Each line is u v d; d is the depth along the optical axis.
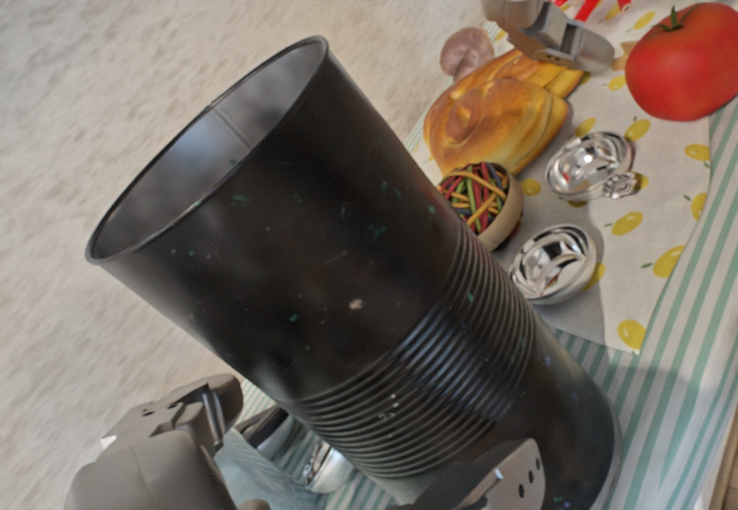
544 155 0.458
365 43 0.671
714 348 0.277
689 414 0.264
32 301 0.469
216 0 0.566
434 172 0.549
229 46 0.572
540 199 0.423
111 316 0.501
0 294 0.457
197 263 0.172
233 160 0.259
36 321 0.470
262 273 0.175
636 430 0.271
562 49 0.443
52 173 0.480
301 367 0.196
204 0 0.559
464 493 0.170
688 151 0.366
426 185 0.211
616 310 0.319
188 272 0.175
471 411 0.217
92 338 0.493
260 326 0.186
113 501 0.150
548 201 0.416
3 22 0.466
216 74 0.563
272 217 0.170
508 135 0.435
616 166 0.394
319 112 0.175
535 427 0.232
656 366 0.285
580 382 0.260
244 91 0.246
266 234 0.171
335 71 0.188
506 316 0.226
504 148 0.439
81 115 0.493
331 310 0.185
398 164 0.198
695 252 0.315
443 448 0.220
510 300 0.232
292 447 0.411
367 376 0.199
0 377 0.456
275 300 0.180
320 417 0.216
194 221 0.165
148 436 0.193
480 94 0.475
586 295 0.339
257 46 0.590
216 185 0.161
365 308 0.189
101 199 0.500
